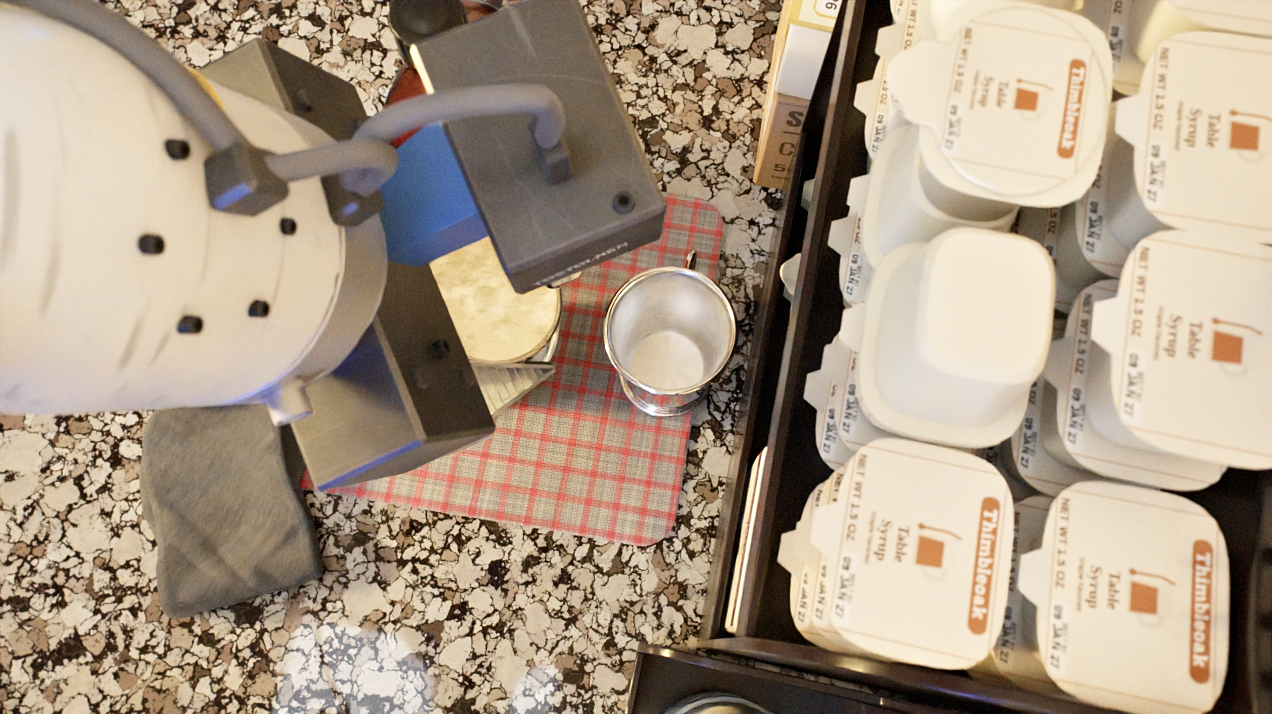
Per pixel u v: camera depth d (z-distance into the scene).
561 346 0.612
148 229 0.190
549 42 0.272
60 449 0.595
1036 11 0.253
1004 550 0.250
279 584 0.562
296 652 0.566
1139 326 0.232
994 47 0.250
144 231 0.189
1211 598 0.248
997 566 0.249
